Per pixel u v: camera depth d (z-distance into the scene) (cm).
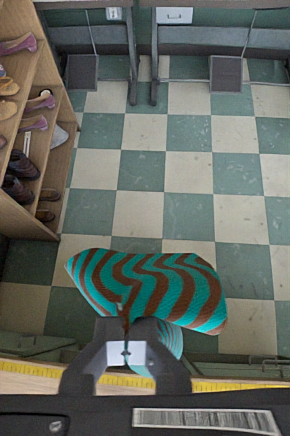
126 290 15.6
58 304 146.2
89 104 197.8
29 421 8.3
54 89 151.4
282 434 8.3
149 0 123.1
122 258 20.3
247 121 185.2
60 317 143.7
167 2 123.3
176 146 180.5
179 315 14.0
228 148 177.8
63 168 166.7
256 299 142.1
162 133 185.0
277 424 8.5
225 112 188.9
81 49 212.7
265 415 8.6
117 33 171.9
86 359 11.4
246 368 79.6
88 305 145.3
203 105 192.2
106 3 125.7
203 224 159.1
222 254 151.9
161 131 185.7
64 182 163.0
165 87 200.3
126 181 172.5
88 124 191.0
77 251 156.8
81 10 182.5
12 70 117.1
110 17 135.6
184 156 177.3
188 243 155.2
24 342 96.0
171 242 155.9
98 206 166.9
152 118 190.2
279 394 9.3
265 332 135.7
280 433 8.3
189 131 184.5
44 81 149.1
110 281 17.5
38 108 144.3
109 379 53.8
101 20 189.0
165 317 13.9
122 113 193.2
